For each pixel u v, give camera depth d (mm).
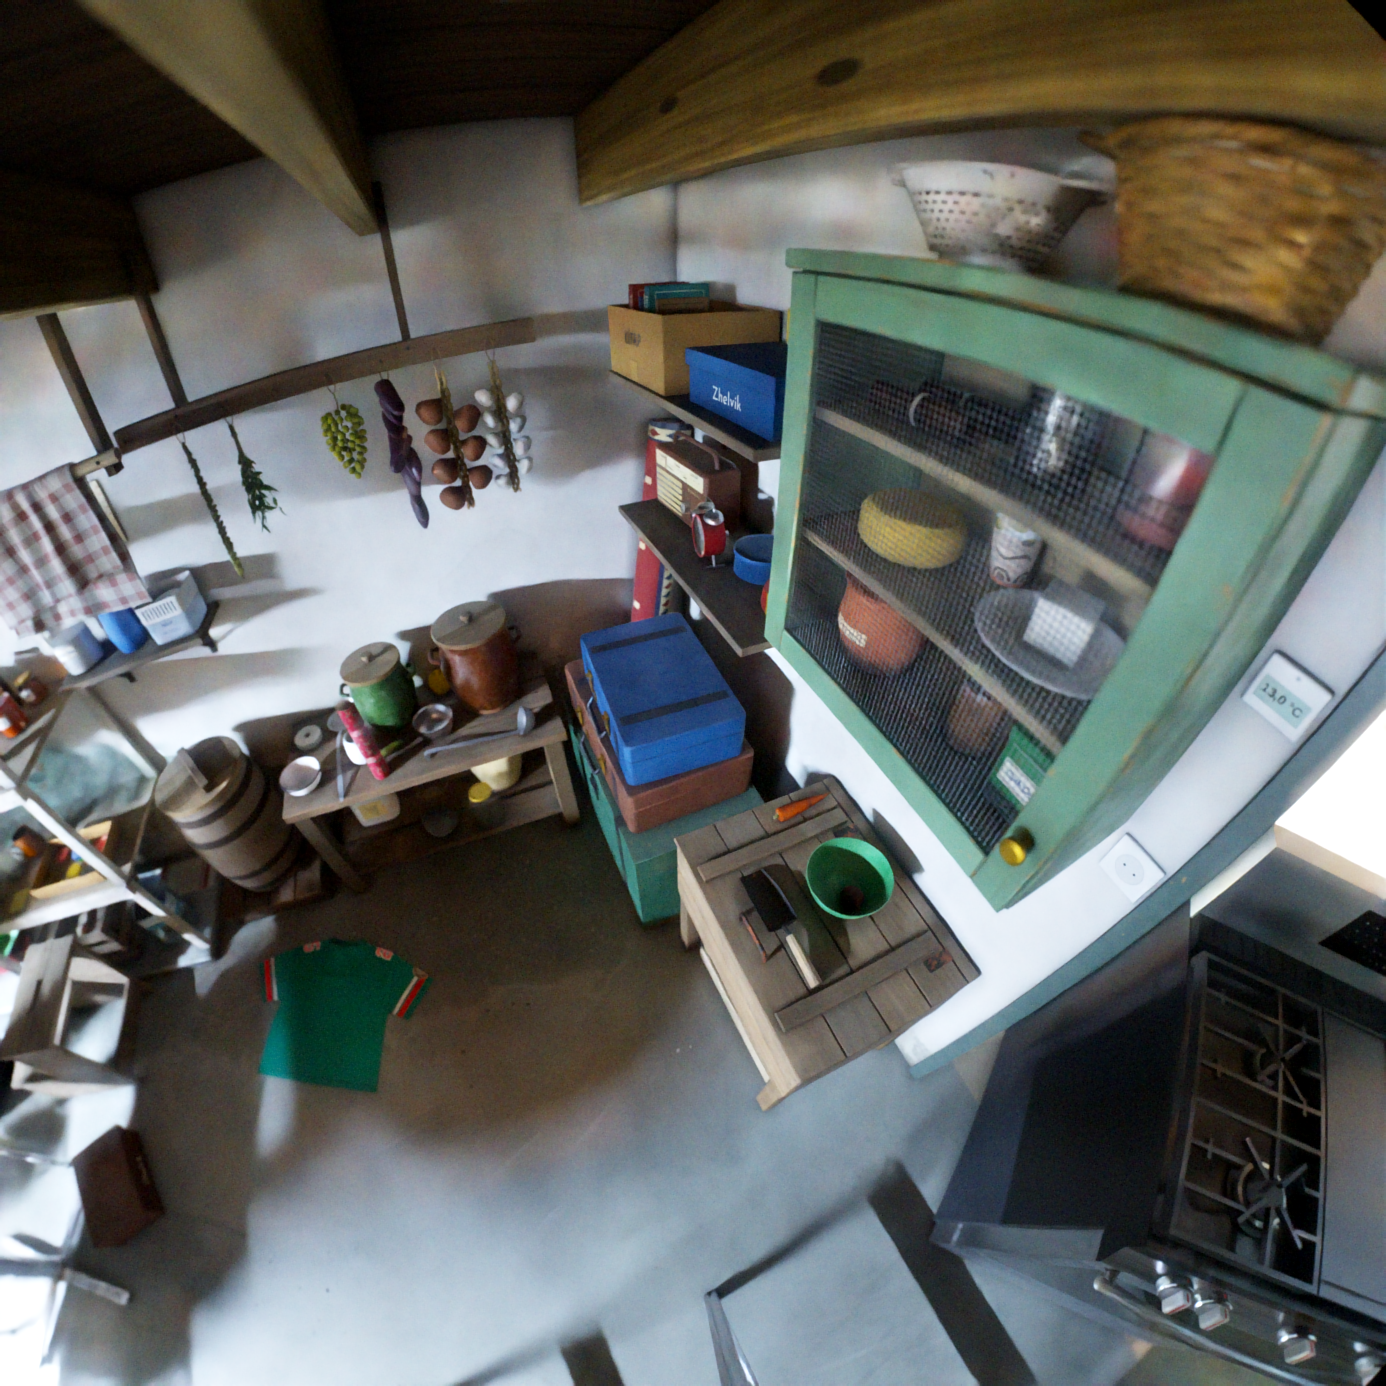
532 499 1712
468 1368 879
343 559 1580
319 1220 1116
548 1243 1128
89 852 1227
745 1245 1115
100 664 1269
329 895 1883
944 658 912
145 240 829
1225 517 266
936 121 347
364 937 1792
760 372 799
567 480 1716
